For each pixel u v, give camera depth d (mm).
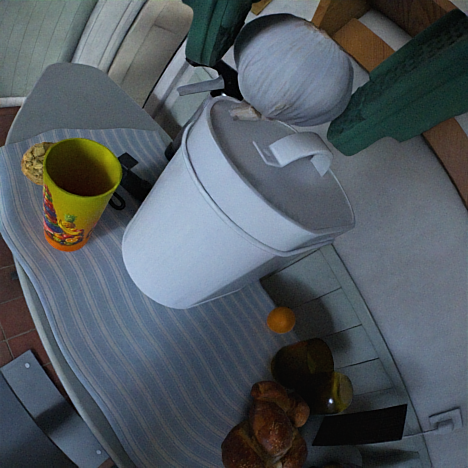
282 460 240
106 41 1082
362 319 464
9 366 662
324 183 299
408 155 355
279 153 231
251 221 192
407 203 376
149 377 268
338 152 436
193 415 273
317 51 62
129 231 317
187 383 293
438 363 372
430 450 373
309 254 522
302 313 562
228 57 526
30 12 664
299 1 375
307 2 366
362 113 66
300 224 192
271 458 242
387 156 380
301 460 241
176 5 1037
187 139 215
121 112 472
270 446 242
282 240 205
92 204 211
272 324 405
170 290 298
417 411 406
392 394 442
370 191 416
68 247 270
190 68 607
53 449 215
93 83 460
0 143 1017
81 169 254
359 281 466
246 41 72
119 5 896
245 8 61
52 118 349
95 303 274
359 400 501
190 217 220
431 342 381
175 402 270
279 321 399
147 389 259
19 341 749
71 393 205
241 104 100
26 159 277
